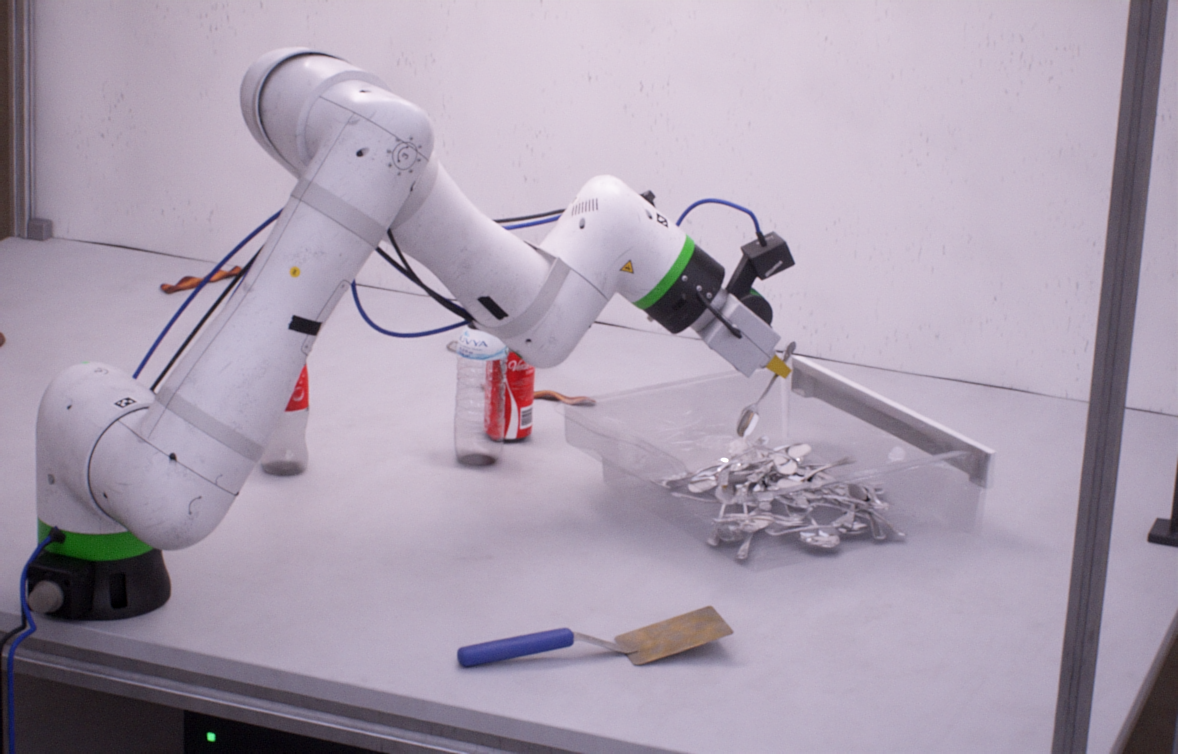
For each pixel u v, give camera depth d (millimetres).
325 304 3042
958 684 3144
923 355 4111
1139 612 3353
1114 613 3347
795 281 4153
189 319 4192
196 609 3231
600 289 3449
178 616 3211
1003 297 4051
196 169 4427
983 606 3348
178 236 4472
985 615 3324
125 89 4439
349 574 3346
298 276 3020
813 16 4034
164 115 4423
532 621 3247
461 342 3650
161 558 3243
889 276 4096
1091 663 2781
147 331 4132
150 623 3189
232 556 3378
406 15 4240
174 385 3022
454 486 3623
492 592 3318
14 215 4524
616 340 4197
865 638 3247
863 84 4033
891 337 4120
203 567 3343
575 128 4201
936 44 3980
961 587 3398
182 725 4076
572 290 3433
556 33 4168
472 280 3365
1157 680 4313
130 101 4442
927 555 3486
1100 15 3891
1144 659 3229
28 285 4307
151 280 4358
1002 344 4071
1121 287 2670
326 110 3074
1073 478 3757
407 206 3263
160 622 3193
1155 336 3991
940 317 4088
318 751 3599
